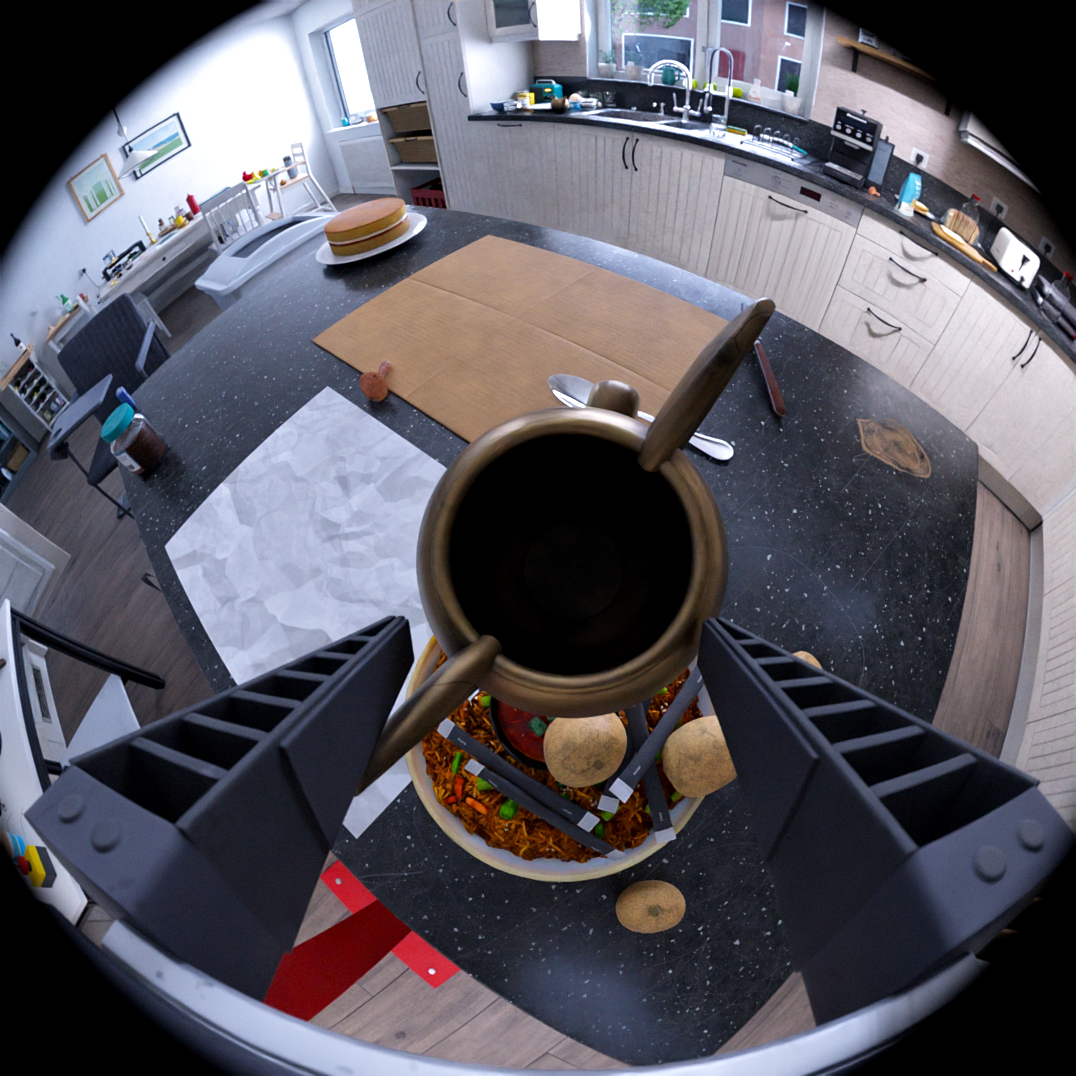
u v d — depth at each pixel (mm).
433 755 268
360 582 380
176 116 1555
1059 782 493
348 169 3144
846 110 760
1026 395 942
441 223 739
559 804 228
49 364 2052
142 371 1176
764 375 458
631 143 1402
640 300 546
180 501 448
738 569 364
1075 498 889
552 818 227
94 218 1635
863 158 937
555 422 101
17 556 1025
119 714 959
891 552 358
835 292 1387
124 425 408
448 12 1007
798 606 344
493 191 2085
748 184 1262
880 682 304
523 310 546
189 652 1300
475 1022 740
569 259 612
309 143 2888
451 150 1958
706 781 212
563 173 1743
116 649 1310
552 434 103
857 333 1450
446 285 596
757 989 197
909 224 906
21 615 631
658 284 573
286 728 51
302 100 2407
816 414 443
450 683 88
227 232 2284
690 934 232
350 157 2971
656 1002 205
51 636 736
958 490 386
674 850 266
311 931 870
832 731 53
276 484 442
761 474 407
